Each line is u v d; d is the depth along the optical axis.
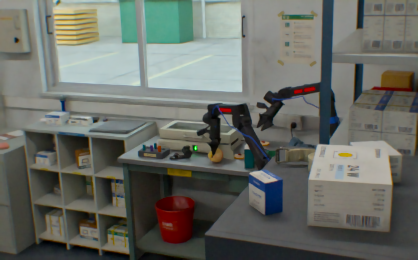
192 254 3.345
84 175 3.939
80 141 3.863
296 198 1.262
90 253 3.771
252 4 3.323
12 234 3.767
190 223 3.492
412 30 1.749
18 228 3.780
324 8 1.740
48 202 3.823
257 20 3.338
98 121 3.809
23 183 3.793
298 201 1.245
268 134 3.507
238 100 3.590
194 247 3.431
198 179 3.781
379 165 1.164
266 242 1.059
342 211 1.097
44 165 3.778
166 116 3.713
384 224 1.083
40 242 3.947
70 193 3.799
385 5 1.756
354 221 1.097
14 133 4.043
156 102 3.716
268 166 1.476
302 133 3.422
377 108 1.859
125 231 3.695
